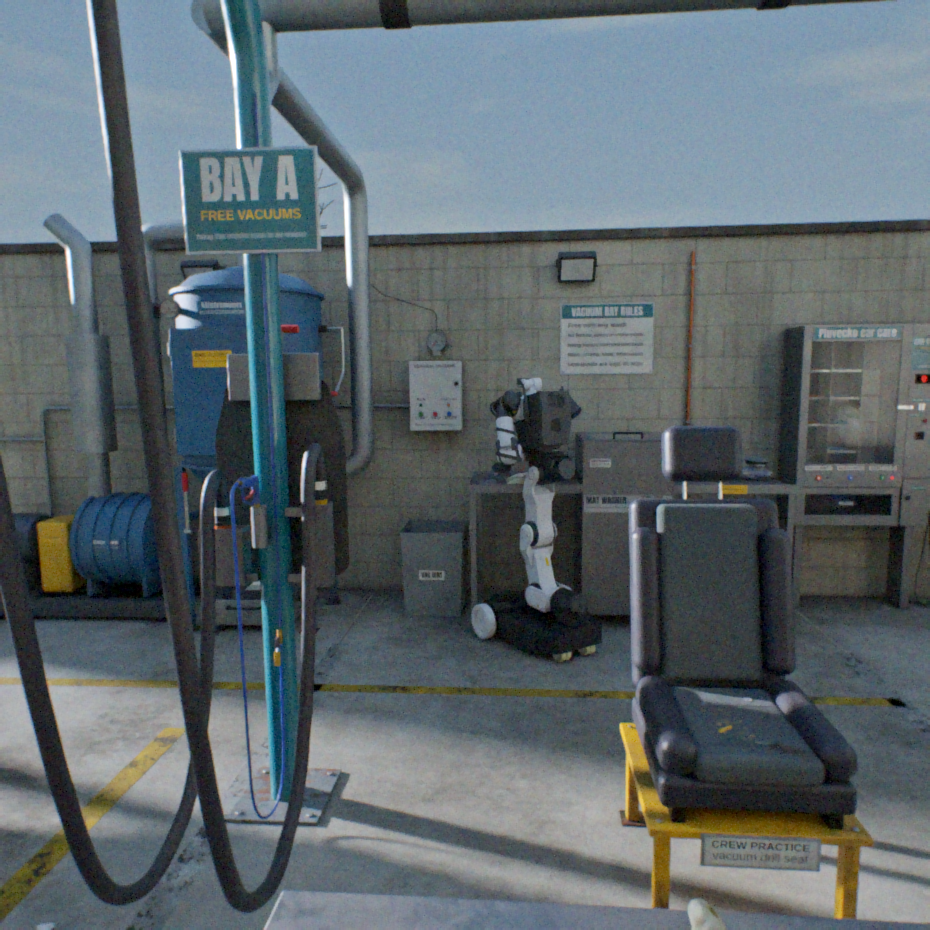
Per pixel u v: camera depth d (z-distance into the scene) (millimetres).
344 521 2447
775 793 1782
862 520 4312
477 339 4655
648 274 4516
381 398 4757
